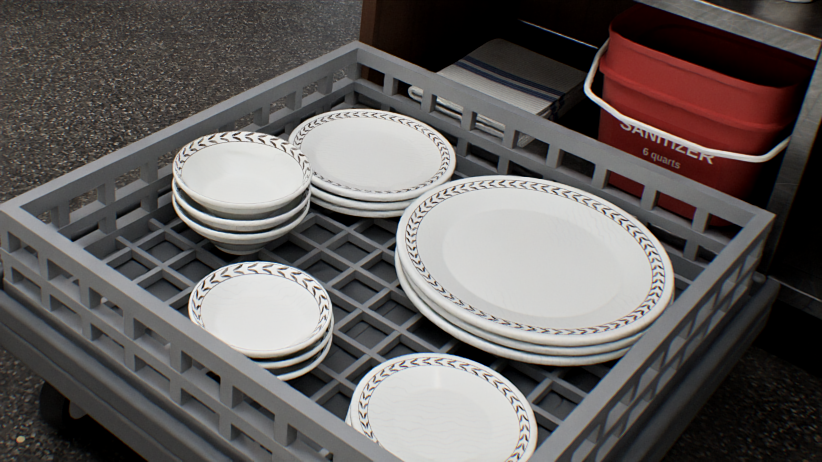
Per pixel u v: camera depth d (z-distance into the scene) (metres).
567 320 0.923
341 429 0.726
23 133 1.480
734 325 0.975
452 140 1.231
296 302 0.909
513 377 0.928
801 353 1.162
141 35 1.772
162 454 0.841
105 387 0.863
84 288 0.874
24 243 0.952
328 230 1.096
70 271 0.877
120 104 1.569
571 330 0.901
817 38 0.989
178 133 1.051
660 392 0.899
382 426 0.803
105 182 0.997
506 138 1.151
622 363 0.803
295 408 0.740
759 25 1.019
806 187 1.088
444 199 1.061
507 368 0.938
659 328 0.841
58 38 1.741
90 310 0.881
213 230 0.975
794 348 1.166
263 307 0.905
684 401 0.887
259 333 0.876
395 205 1.068
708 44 1.292
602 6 1.534
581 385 0.924
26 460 0.986
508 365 0.941
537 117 1.126
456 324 0.918
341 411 0.880
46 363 0.917
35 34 1.748
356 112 1.206
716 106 1.101
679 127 1.139
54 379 0.918
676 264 1.068
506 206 1.072
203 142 1.049
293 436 0.770
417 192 1.071
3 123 1.500
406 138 1.179
